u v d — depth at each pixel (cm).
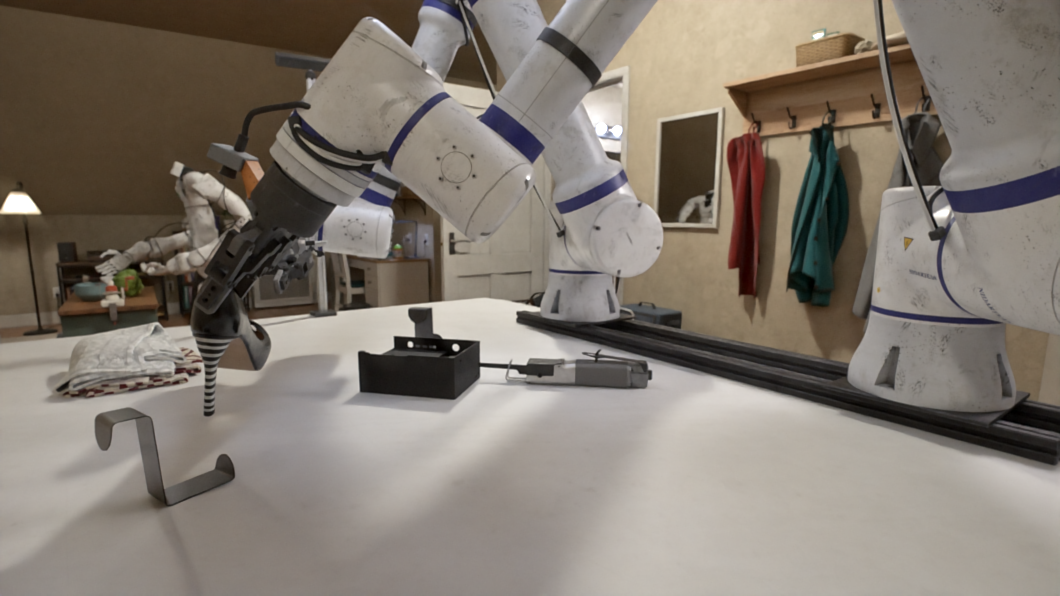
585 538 47.7
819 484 57.5
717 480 58.4
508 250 403.5
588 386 91.2
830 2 236.5
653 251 111.1
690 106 300.6
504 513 51.7
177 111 544.5
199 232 292.3
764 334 277.1
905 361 72.6
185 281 646.2
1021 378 195.4
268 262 61.6
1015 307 56.3
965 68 51.1
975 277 60.0
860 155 232.8
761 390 89.3
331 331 134.1
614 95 514.6
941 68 52.9
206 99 545.5
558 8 381.3
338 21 455.2
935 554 45.2
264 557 44.6
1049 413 71.6
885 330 75.7
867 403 77.8
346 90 51.4
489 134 54.6
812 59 228.2
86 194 585.1
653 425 74.0
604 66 66.4
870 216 231.9
